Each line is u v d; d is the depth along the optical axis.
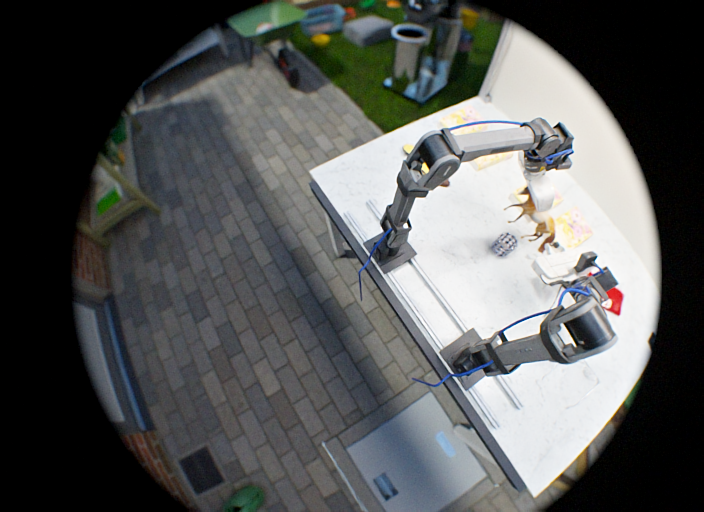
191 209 1.907
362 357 1.549
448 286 0.861
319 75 2.438
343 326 1.610
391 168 1.025
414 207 0.964
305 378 1.509
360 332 1.598
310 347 1.568
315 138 2.130
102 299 1.648
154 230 1.851
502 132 0.504
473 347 0.643
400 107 2.234
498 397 0.744
